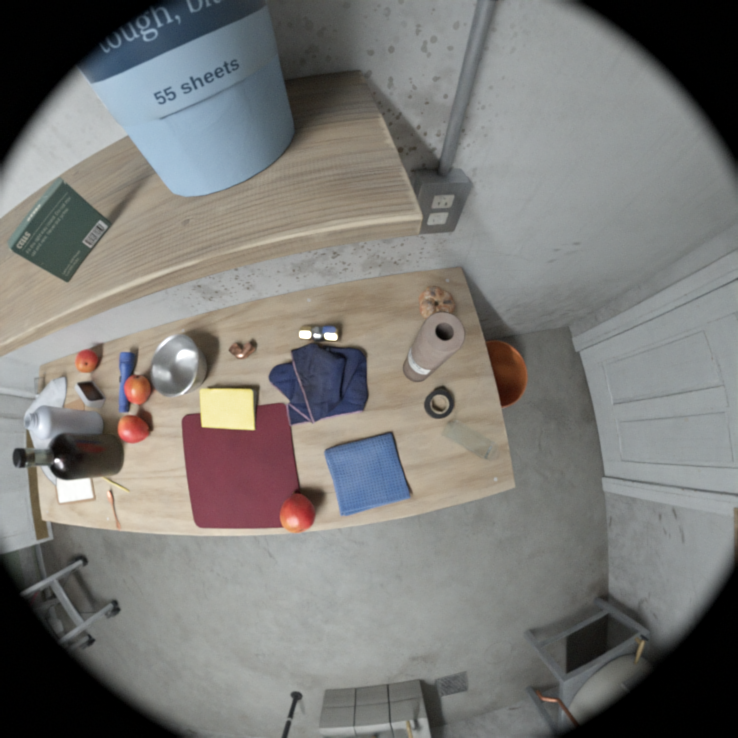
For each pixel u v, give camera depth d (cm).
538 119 26.9
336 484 55.4
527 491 135.7
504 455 57.5
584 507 131.7
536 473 137.9
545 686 100.2
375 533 132.2
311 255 54.1
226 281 55.5
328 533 132.1
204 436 58.0
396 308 65.3
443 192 37.2
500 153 33.6
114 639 104.7
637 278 89.4
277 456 57.3
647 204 43.0
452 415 59.7
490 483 56.2
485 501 135.2
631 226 52.4
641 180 36.0
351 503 54.5
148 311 57.2
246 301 66.1
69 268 14.2
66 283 14.7
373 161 16.3
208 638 112.4
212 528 53.1
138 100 7.9
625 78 17.9
